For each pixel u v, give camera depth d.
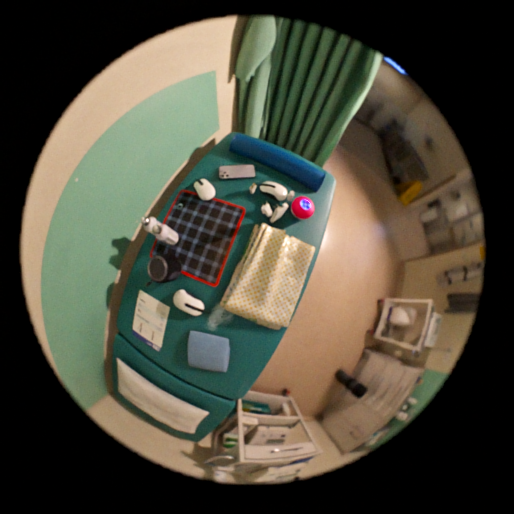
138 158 0.295
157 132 0.294
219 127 0.585
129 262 0.474
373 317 1.079
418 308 0.683
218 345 0.371
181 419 0.220
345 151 1.540
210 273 0.433
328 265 1.135
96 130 0.090
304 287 0.459
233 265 0.448
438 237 1.172
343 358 0.967
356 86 0.246
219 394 0.343
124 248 0.416
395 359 0.616
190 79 0.204
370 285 1.144
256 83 0.374
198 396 0.328
